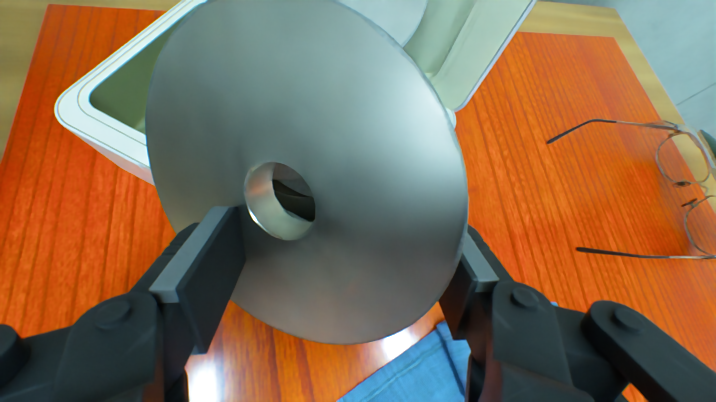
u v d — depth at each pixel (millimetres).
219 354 166
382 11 137
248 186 88
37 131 190
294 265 92
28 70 204
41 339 52
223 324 171
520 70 302
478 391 62
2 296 157
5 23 216
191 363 162
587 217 250
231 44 72
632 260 243
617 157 283
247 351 169
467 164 246
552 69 312
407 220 72
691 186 288
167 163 95
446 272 73
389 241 76
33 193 177
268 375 167
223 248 79
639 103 319
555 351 50
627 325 54
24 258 165
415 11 137
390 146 67
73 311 160
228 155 85
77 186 183
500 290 62
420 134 63
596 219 251
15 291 159
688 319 233
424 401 176
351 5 137
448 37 176
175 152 92
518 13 149
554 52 323
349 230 79
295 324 102
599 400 60
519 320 55
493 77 290
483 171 247
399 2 137
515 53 310
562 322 62
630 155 287
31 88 200
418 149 65
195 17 72
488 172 247
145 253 177
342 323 93
